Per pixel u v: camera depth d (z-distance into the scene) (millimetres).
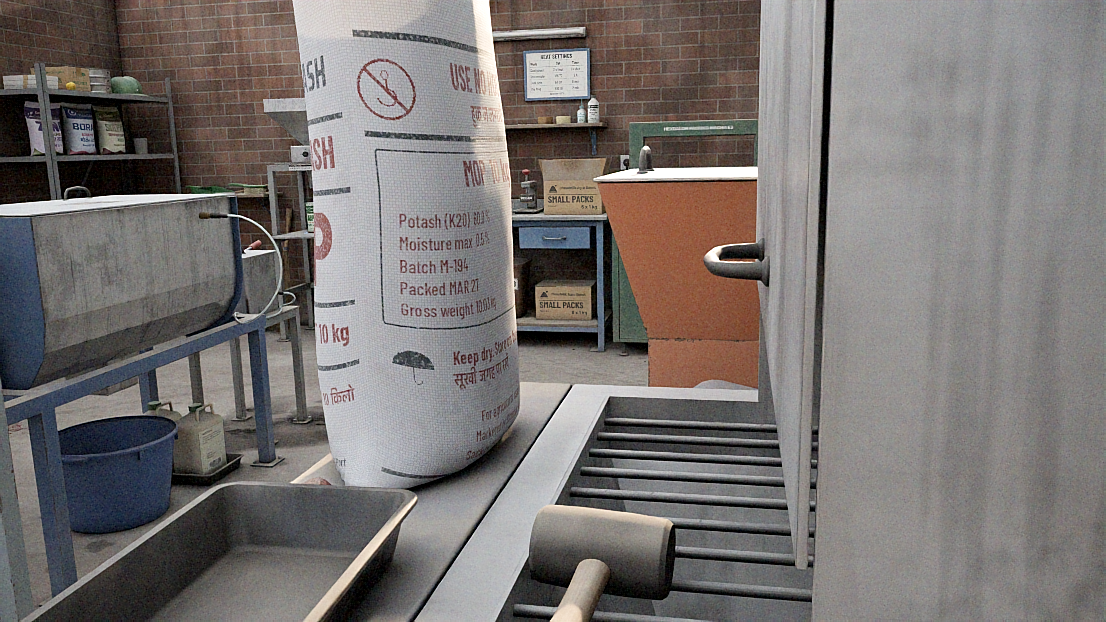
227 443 3844
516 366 909
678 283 1391
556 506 656
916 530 292
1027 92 261
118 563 564
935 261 275
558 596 766
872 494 293
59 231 2502
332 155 747
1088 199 263
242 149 6273
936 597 295
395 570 647
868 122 271
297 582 629
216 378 4964
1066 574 285
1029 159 264
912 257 276
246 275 3691
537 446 911
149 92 6339
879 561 297
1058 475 279
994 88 262
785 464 373
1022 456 281
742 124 5099
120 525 2960
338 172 748
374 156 735
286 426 4064
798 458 299
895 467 290
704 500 807
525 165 5871
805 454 295
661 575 608
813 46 271
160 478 3037
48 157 5127
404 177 742
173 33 6215
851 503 295
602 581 599
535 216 5319
